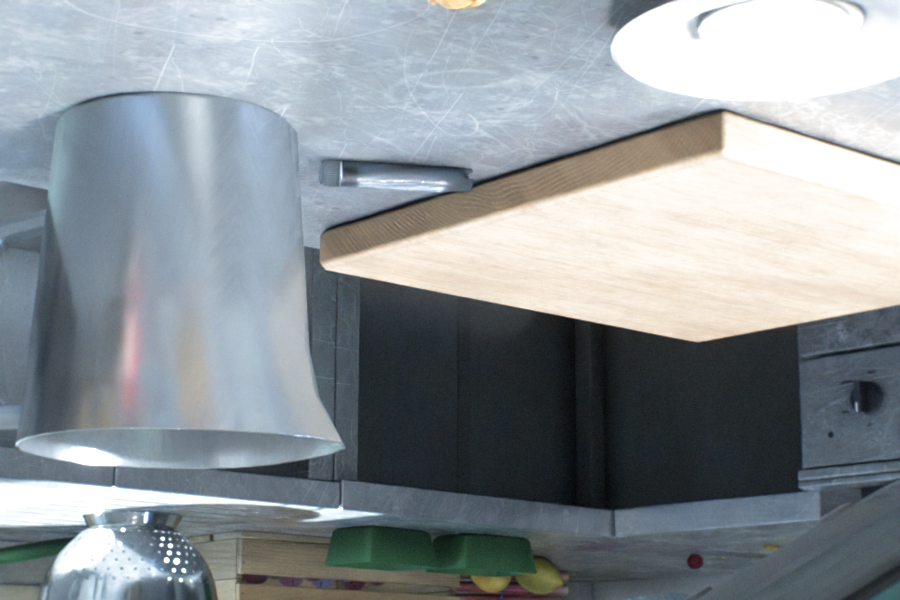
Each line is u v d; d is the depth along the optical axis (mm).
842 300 1068
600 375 3616
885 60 704
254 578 2842
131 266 763
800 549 97
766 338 3367
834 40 701
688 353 3493
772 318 1116
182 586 2331
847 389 2380
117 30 717
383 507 2411
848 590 93
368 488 2399
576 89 780
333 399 2390
